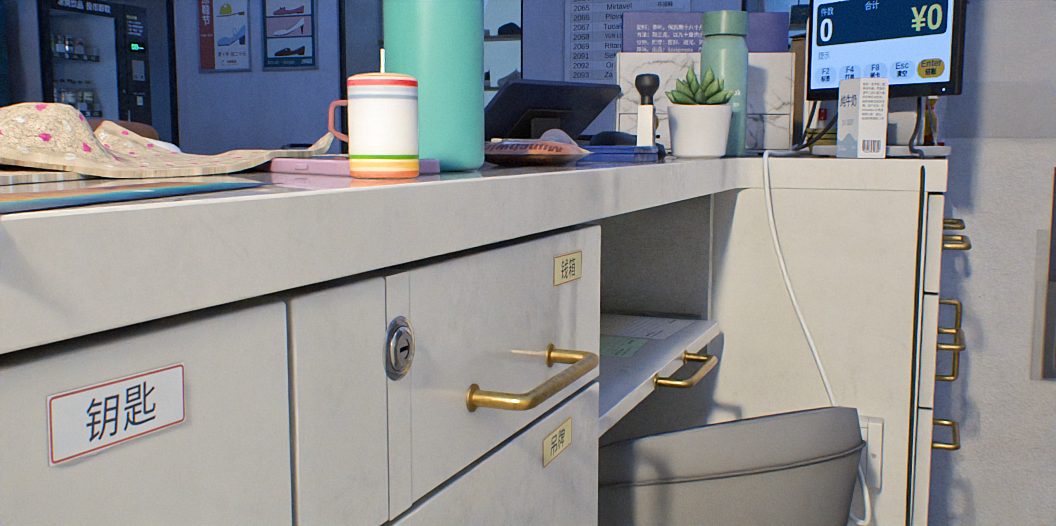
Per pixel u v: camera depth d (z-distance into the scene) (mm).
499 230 612
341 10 7927
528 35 7340
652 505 981
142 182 507
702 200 1332
